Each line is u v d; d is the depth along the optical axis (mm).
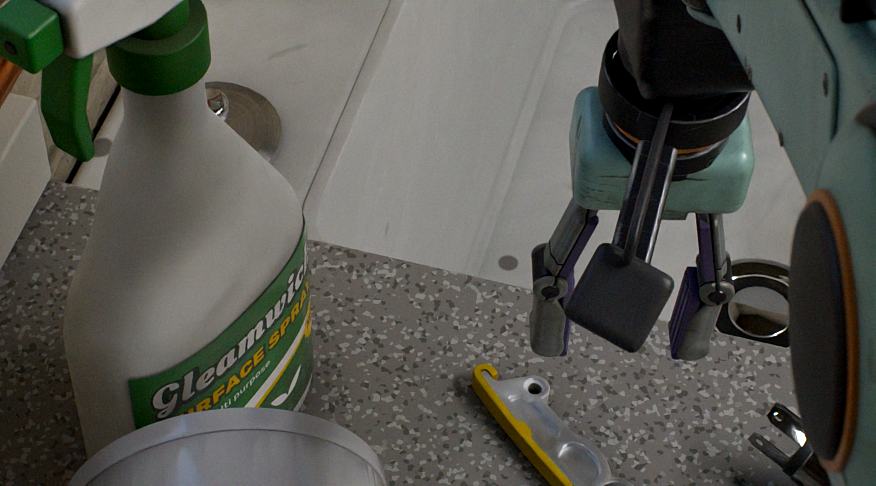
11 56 582
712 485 795
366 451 654
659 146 567
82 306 695
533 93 1413
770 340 1280
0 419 809
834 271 284
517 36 1336
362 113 983
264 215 714
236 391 745
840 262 284
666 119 577
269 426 629
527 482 794
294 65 995
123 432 726
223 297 707
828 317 285
